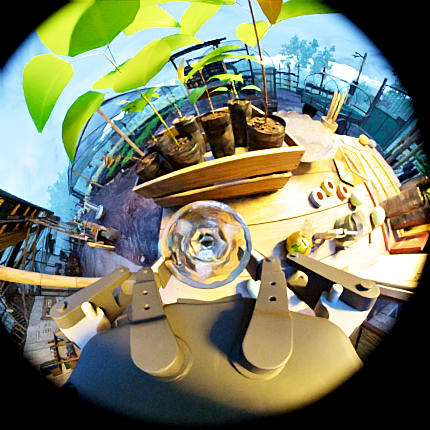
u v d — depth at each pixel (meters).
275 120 0.133
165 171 0.250
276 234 0.212
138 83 0.050
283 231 0.205
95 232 1.357
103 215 2.397
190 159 0.196
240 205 0.289
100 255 1.764
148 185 0.226
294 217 0.209
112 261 1.470
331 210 0.139
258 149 0.168
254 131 0.140
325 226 0.138
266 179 0.206
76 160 2.446
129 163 2.801
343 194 0.107
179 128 0.294
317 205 0.168
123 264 1.322
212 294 0.202
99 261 1.694
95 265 1.727
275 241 0.205
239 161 0.160
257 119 0.149
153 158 0.225
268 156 0.141
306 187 0.211
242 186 0.235
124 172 2.954
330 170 0.168
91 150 4.163
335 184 0.146
